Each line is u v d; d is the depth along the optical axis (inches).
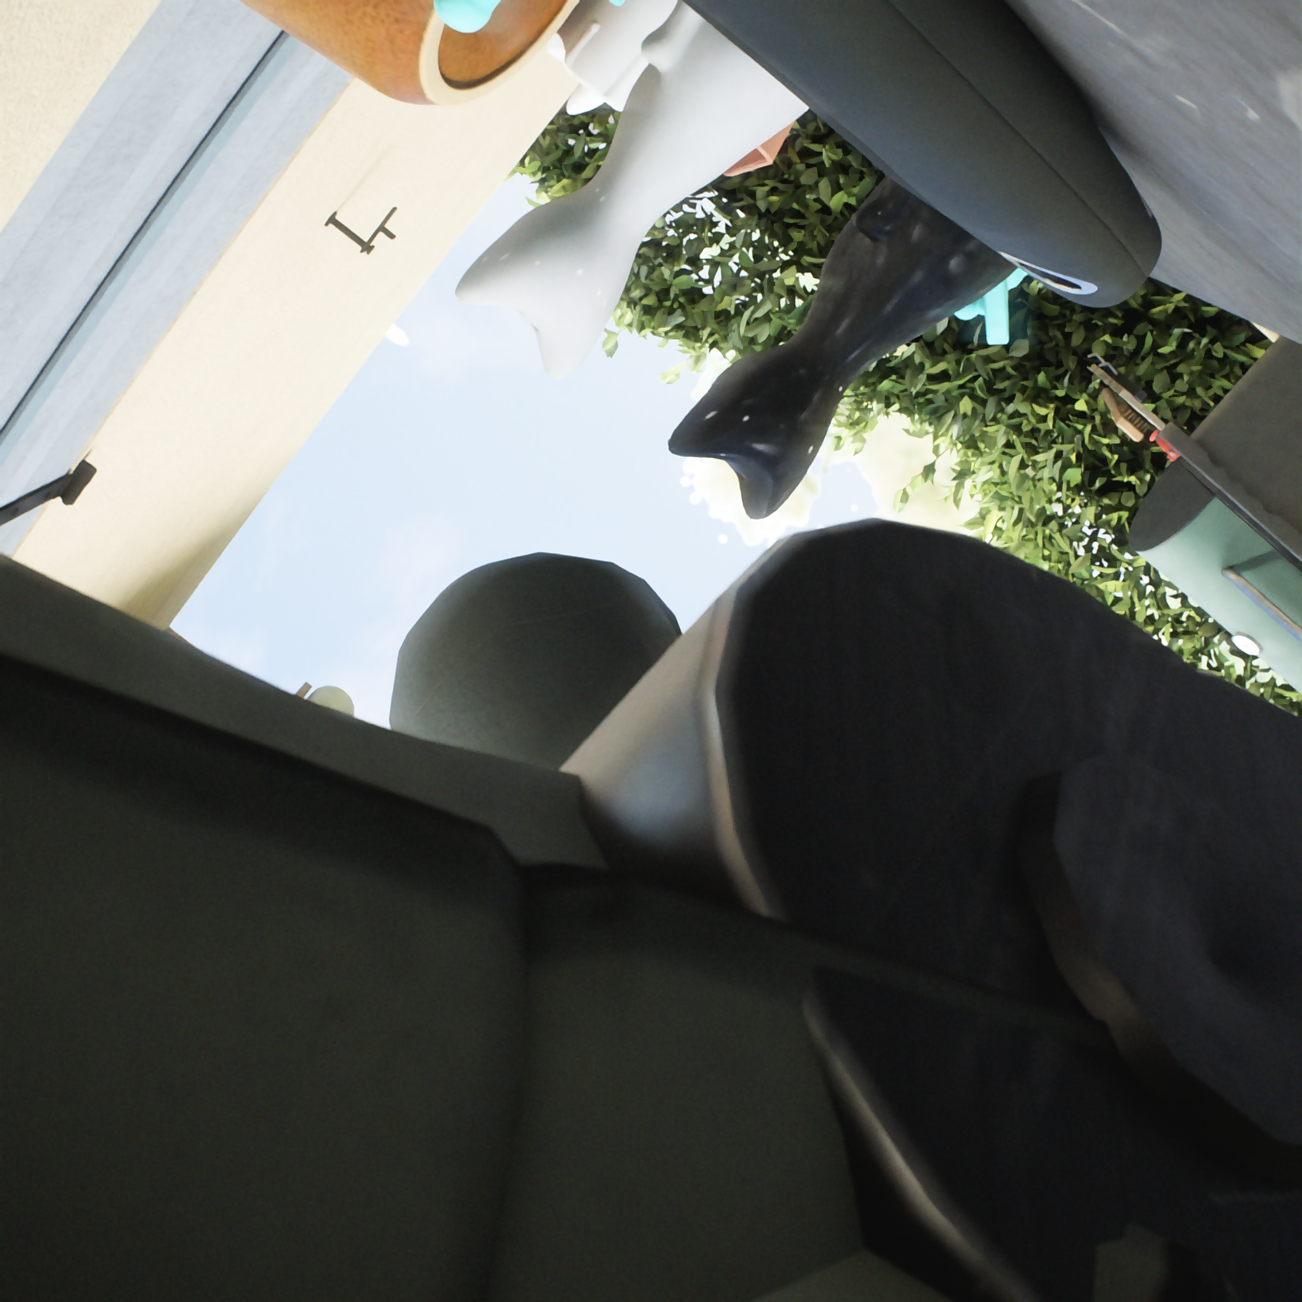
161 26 62.30
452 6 15.09
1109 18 7.74
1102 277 10.81
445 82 20.19
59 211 66.91
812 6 7.94
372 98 100.85
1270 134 7.34
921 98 8.72
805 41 8.17
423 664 3.87
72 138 62.45
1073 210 10.00
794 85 8.86
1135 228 10.60
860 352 19.92
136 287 85.01
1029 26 9.80
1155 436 157.76
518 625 3.81
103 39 57.93
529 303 18.69
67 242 70.46
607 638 3.82
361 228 127.97
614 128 180.47
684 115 17.99
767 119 17.98
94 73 59.48
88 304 79.18
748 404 19.93
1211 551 151.31
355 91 95.93
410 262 162.72
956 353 185.23
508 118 152.32
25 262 67.52
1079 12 8.18
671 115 18.07
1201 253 13.87
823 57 8.30
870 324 19.74
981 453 195.20
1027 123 9.27
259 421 149.41
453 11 15.11
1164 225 14.12
